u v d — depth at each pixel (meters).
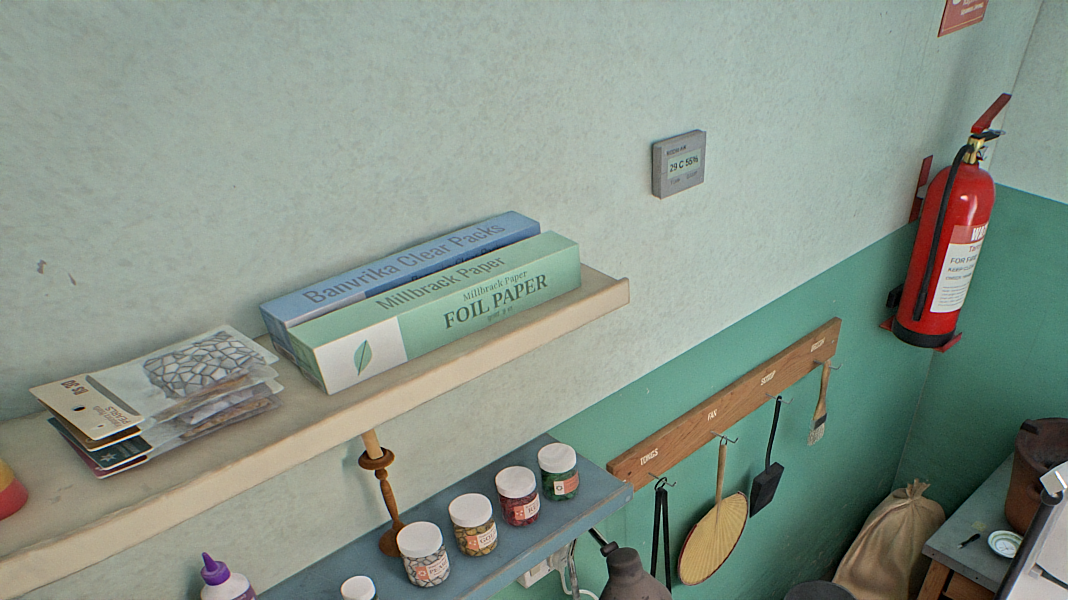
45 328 0.643
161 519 0.593
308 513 0.917
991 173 1.959
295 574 0.947
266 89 0.672
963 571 1.923
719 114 1.113
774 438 1.790
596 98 0.935
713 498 1.705
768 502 1.819
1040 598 1.558
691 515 1.665
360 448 0.928
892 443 2.476
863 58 1.312
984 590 1.947
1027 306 2.074
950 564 1.939
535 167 0.918
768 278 1.429
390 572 0.953
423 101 0.776
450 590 0.935
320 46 0.687
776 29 1.114
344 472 0.927
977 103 1.727
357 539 0.991
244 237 0.713
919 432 2.521
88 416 0.586
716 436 1.535
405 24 0.729
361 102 0.732
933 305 1.776
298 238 0.750
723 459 1.522
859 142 1.435
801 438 1.908
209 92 0.646
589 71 0.908
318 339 0.675
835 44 1.235
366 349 0.702
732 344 1.447
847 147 1.412
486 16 0.783
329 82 0.704
